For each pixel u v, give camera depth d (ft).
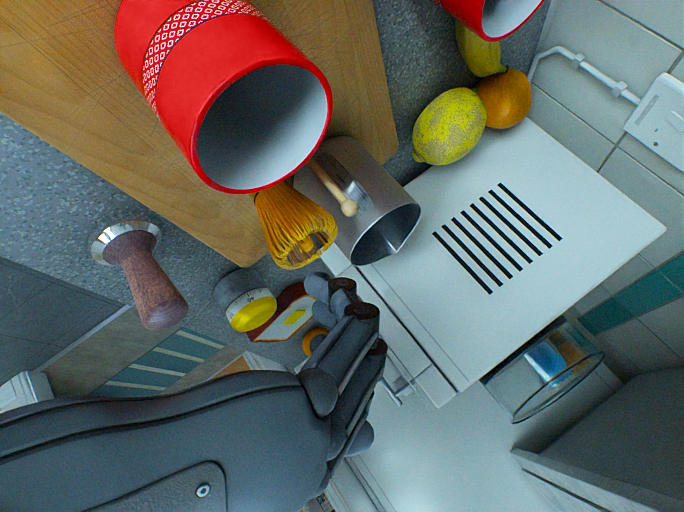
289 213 1.043
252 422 0.319
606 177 1.937
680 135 1.471
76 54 0.714
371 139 1.431
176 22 0.624
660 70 1.418
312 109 0.766
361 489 2.965
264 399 0.331
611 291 2.482
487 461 2.888
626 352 2.782
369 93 1.244
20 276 4.825
